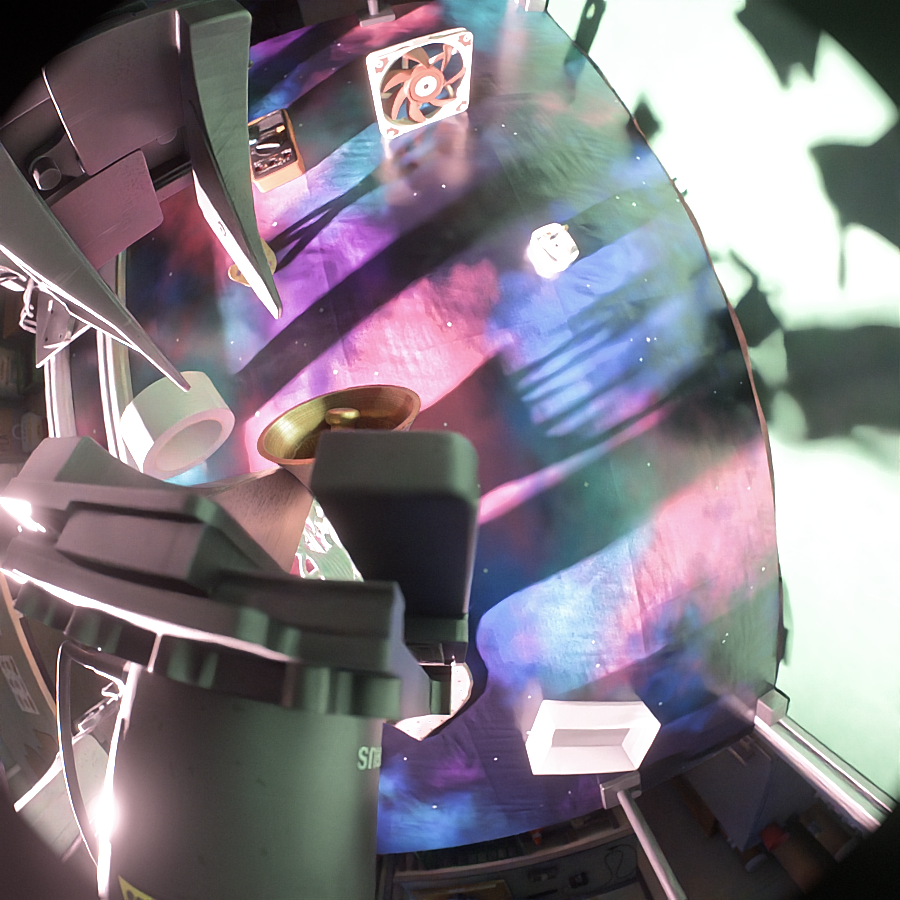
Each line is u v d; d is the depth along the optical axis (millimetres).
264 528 114
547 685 359
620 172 350
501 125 346
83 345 339
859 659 226
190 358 344
